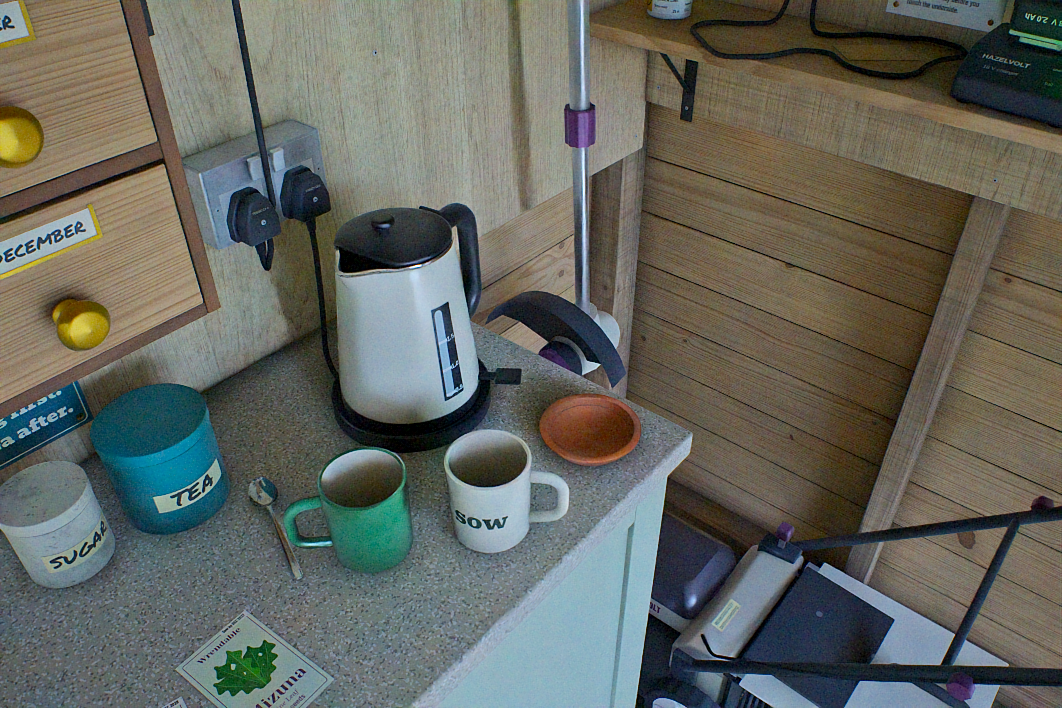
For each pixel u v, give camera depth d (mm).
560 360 1277
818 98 1246
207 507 811
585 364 1309
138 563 775
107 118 505
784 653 1399
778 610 1464
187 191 572
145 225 554
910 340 1428
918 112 942
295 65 885
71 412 839
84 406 848
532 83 1202
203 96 817
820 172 1390
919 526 1391
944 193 1271
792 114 1286
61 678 678
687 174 1567
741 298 1623
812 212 1435
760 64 1039
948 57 1021
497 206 1253
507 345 1049
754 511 1883
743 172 1487
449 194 1159
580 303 1282
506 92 1166
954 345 1306
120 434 759
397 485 782
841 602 1483
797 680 1362
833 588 1505
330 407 955
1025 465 1395
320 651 702
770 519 1861
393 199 1079
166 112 537
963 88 906
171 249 576
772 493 1819
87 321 514
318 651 702
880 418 1544
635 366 1911
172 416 779
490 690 845
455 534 796
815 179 1402
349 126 975
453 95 1088
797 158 1405
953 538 1562
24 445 812
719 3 1259
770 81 1284
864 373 1521
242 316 964
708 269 1642
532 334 1631
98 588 752
